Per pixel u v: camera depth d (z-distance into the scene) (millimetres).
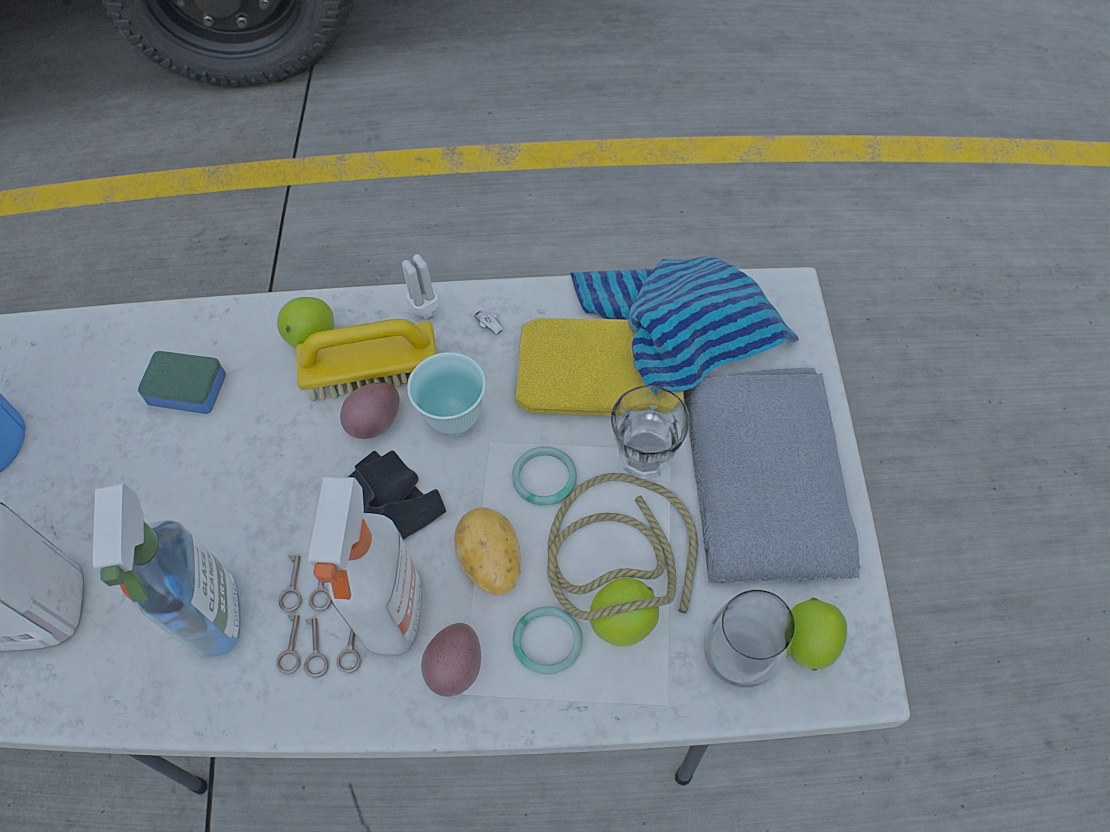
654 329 1058
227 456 1069
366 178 2308
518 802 1553
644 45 2558
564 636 953
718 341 1071
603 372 1081
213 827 1529
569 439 1071
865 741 1587
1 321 1184
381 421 1041
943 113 2410
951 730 1588
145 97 2521
